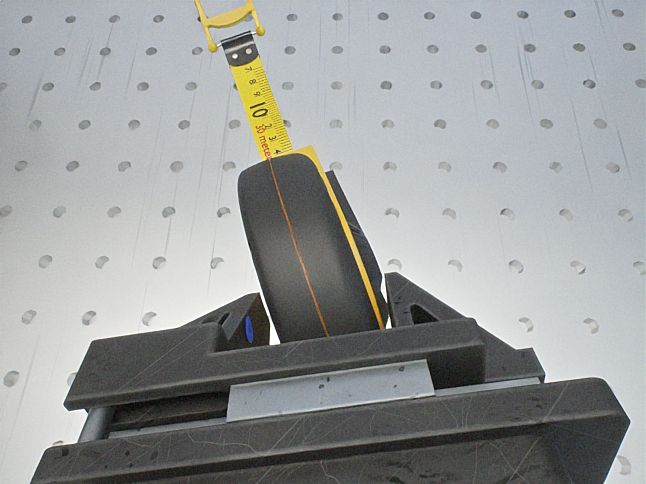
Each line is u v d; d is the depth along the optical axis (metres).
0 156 0.459
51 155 0.458
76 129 0.470
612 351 0.363
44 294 0.398
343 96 0.476
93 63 0.506
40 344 0.380
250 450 0.080
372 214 0.419
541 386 0.080
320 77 0.488
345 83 0.483
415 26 0.513
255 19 0.231
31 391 0.365
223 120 0.468
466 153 0.442
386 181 0.433
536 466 0.074
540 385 0.081
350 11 0.526
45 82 0.497
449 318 0.128
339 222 0.138
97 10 0.540
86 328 0.384
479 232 0.408
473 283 0.389
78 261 0.410
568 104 0.462
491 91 0.472
